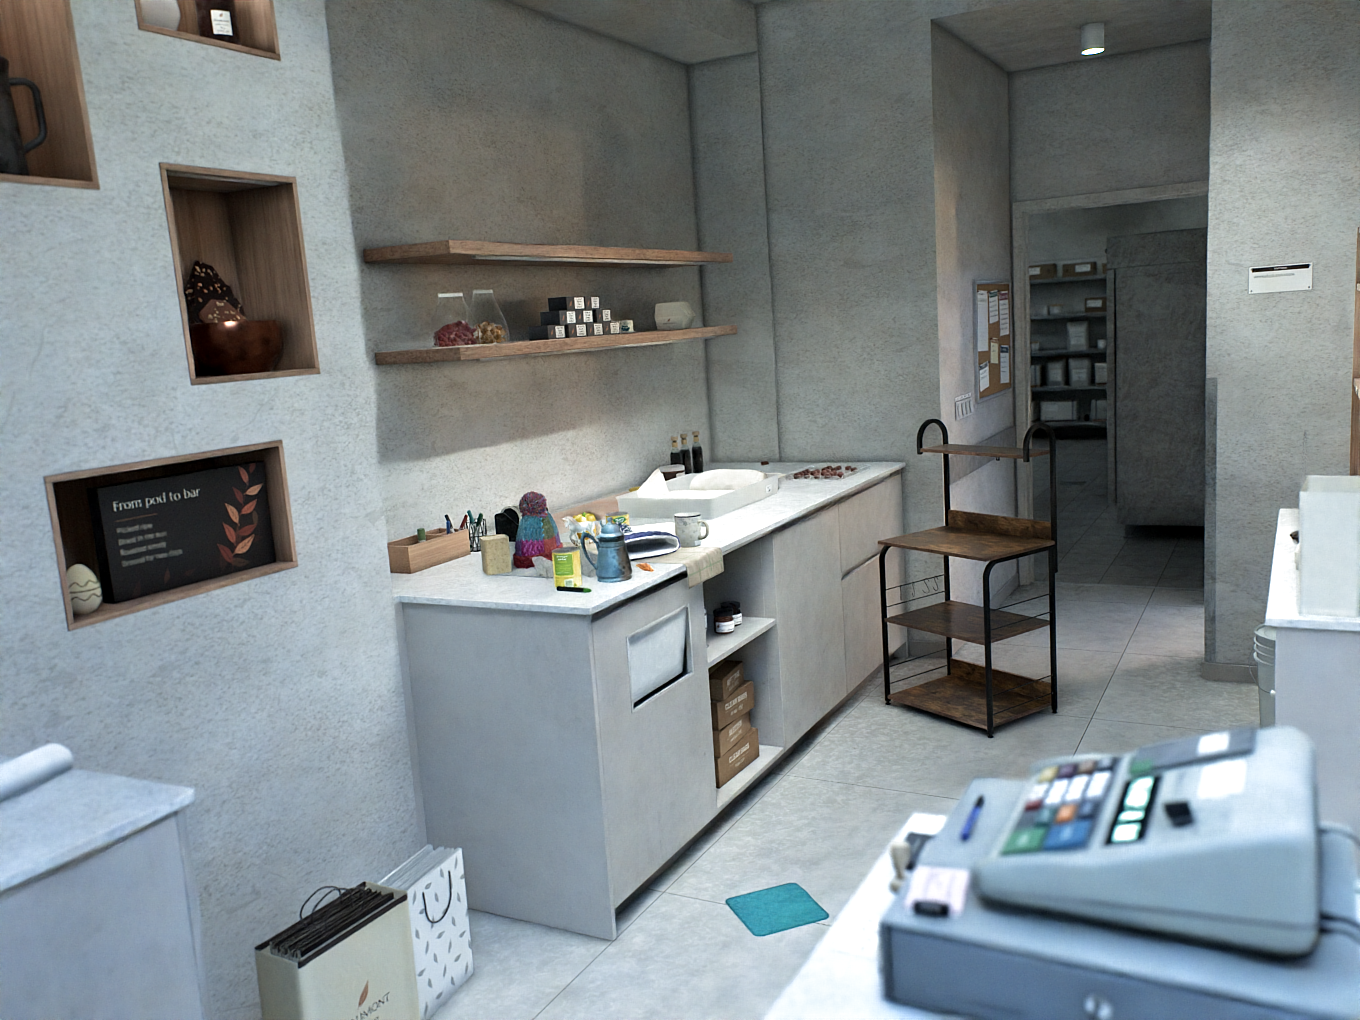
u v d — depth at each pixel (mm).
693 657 3469
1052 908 1198
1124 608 5974
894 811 3756
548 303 4161
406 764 3255
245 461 2891
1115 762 1401
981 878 1227
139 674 2506
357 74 3544
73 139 2398
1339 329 4397
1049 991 1153
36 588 2302
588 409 4713
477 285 4067
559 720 3044
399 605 3224
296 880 2908
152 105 2515
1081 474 10486
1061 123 6095
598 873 3072
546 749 3082
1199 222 12318
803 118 5221
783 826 3700
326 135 2954
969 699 4637
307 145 2899
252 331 2778
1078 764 1445
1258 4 4342
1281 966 1107
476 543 3851
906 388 5213
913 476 5269
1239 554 4691
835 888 3285
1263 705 4190
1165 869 1136
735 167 5393
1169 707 4529
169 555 2633
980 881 1229
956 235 5333
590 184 4700
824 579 4423
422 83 3803
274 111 2807
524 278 4312
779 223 5360
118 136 2445
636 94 5012
